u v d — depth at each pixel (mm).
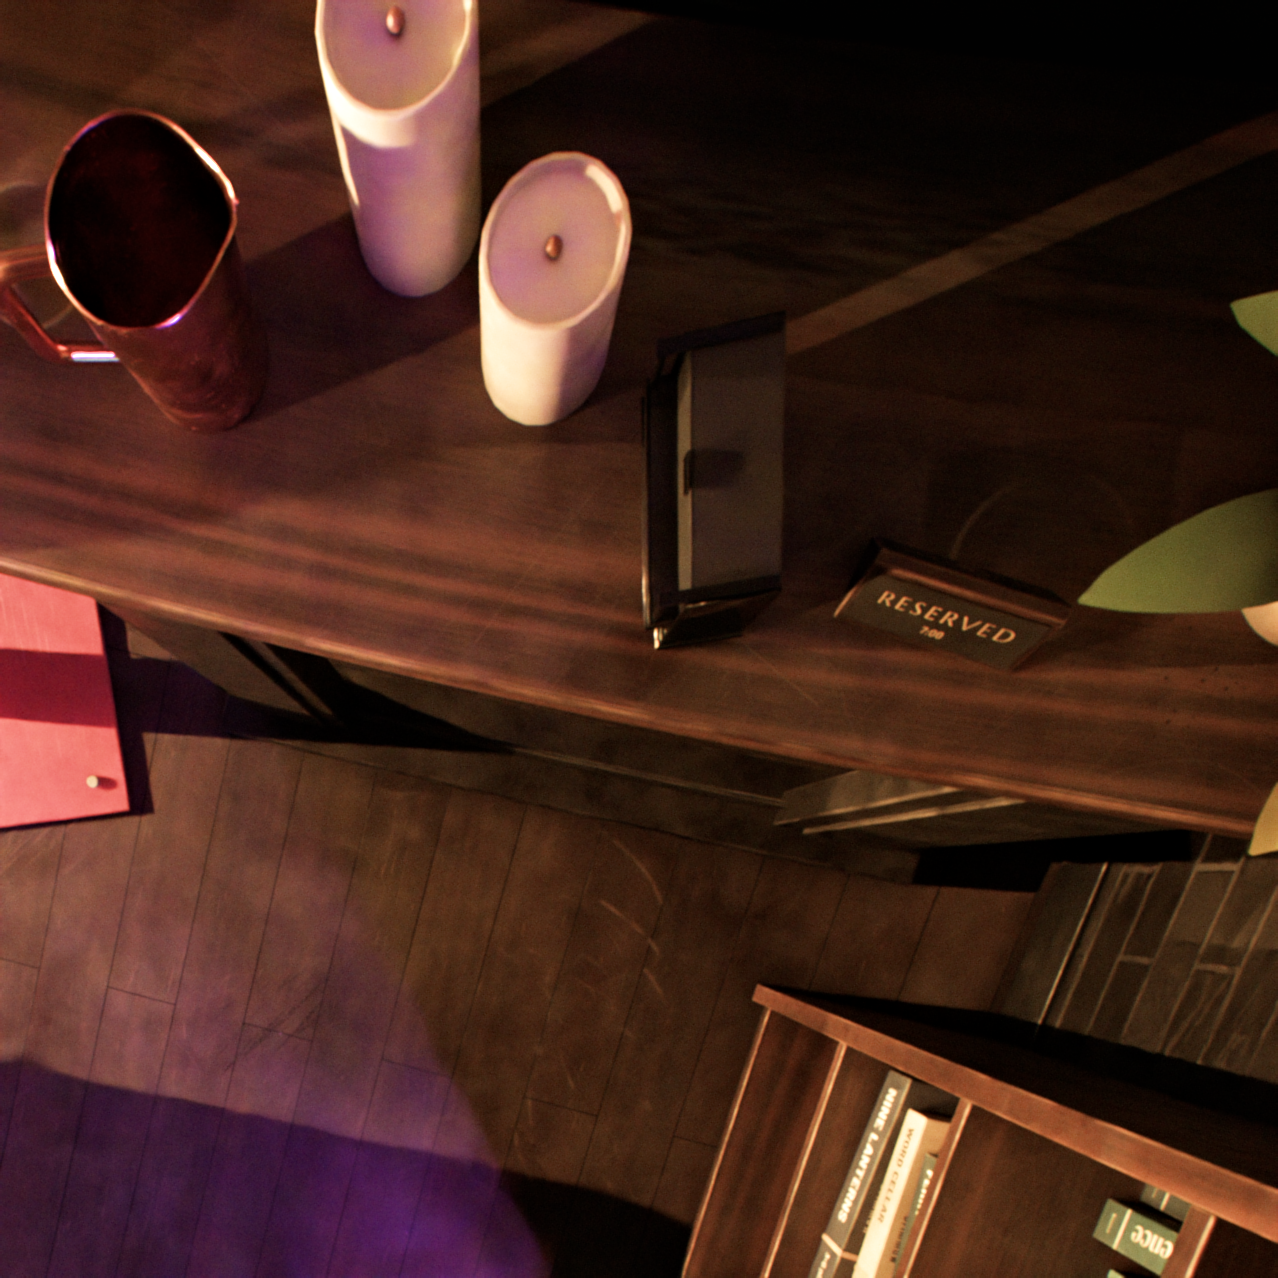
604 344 666
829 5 675
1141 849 1515
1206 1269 684
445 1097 1864
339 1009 1866
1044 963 1644
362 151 600
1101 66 681
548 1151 1854
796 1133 1697
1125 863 1540
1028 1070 1155
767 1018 1677
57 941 1916
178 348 630
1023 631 677
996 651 697
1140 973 1435
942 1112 1259
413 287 714
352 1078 1881
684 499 646
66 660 1826
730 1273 1744
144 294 719
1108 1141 783
